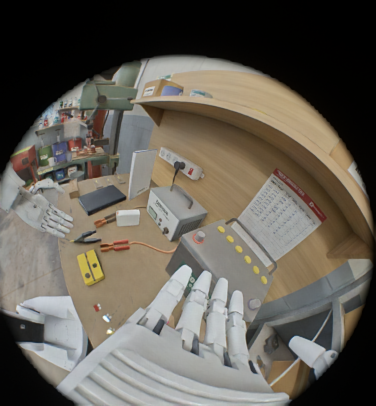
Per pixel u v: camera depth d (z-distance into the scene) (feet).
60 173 4.570
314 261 0.819
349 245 0.410
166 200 1.395
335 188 0.337
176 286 0.286
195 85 0.795
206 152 1.319
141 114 1.868
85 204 1.384
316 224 0.727
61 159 4.218
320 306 0.746
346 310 0.484
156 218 1.614
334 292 0.662
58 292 2.633
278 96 0.367
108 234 1.356
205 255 0.843
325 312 0.749
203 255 0.837
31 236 2.951
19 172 2.576
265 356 1.098
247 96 0.573
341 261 0.558
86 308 0.835
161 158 1.957
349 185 0.190
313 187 0.639
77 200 1.467
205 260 0.818
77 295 0.860
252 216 1.245
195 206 1.519
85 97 0.798
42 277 2.557
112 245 1.259
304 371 0.557
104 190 1.665
